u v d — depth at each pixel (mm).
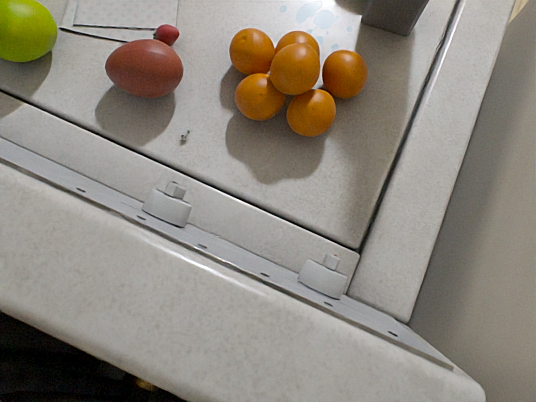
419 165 504
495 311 392
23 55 465
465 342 419
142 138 485
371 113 520
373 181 493
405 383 267
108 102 494
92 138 479
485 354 378
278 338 269
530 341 328
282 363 265
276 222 468
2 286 264
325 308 286
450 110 530
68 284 268
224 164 484
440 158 509
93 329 261
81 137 478
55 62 504
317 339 271
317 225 472
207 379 258
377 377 267
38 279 267
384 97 528
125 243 278
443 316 490
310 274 364
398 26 543
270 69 457
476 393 270
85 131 481
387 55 547
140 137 485
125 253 276
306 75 441
